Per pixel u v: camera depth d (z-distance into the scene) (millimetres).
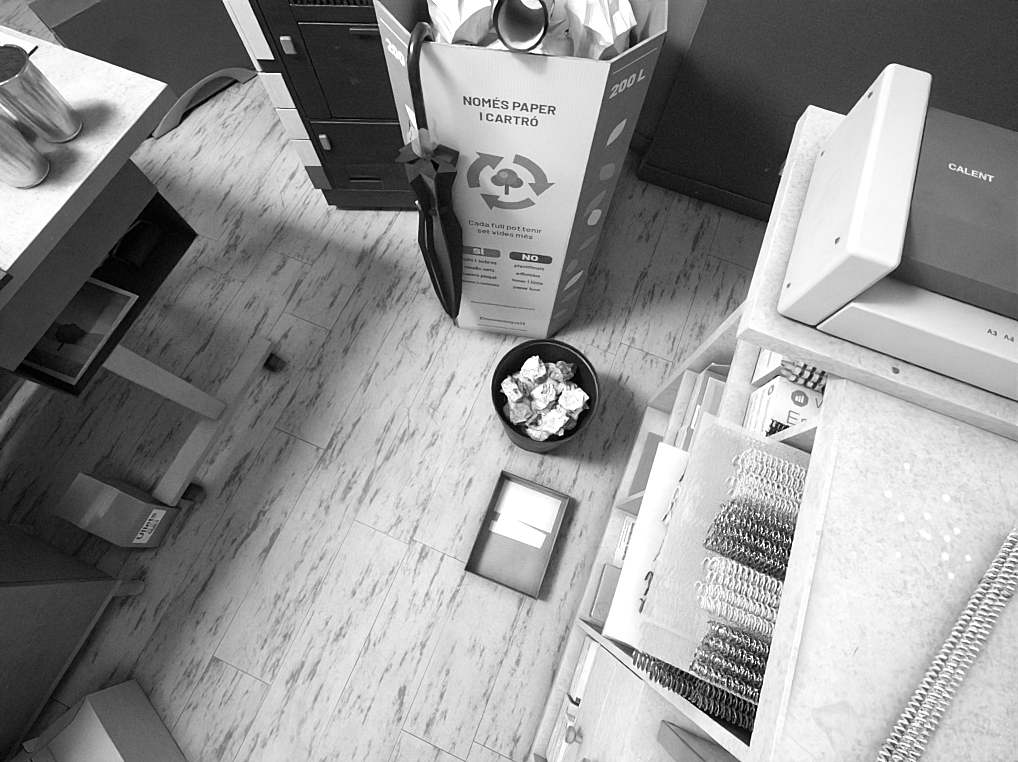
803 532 522
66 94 909
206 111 2129
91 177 854
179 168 2028
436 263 1247
